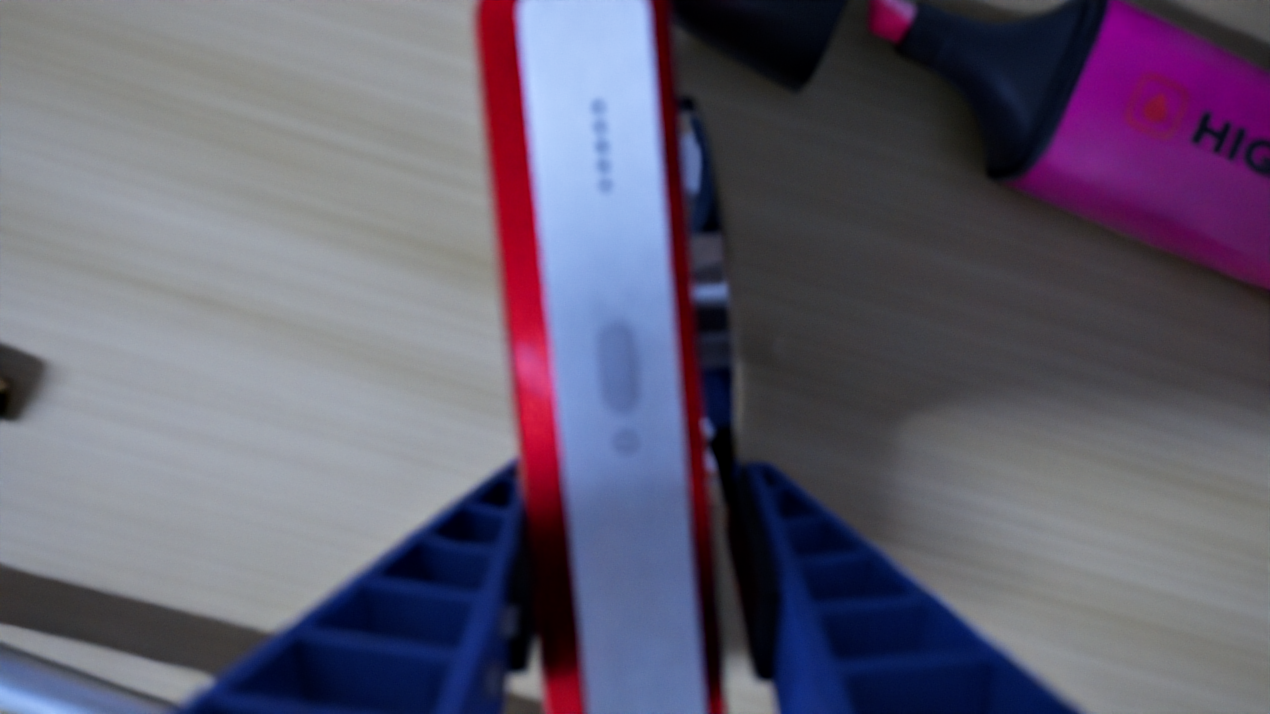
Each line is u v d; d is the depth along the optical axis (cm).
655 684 8.5
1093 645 14.7
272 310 13.5
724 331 8.9
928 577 14.4
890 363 14.0
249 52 13.1
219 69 13.1
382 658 7.2
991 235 13.9
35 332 13.4
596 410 8.2
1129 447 14.4
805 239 13.8
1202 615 14.7
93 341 13.4
